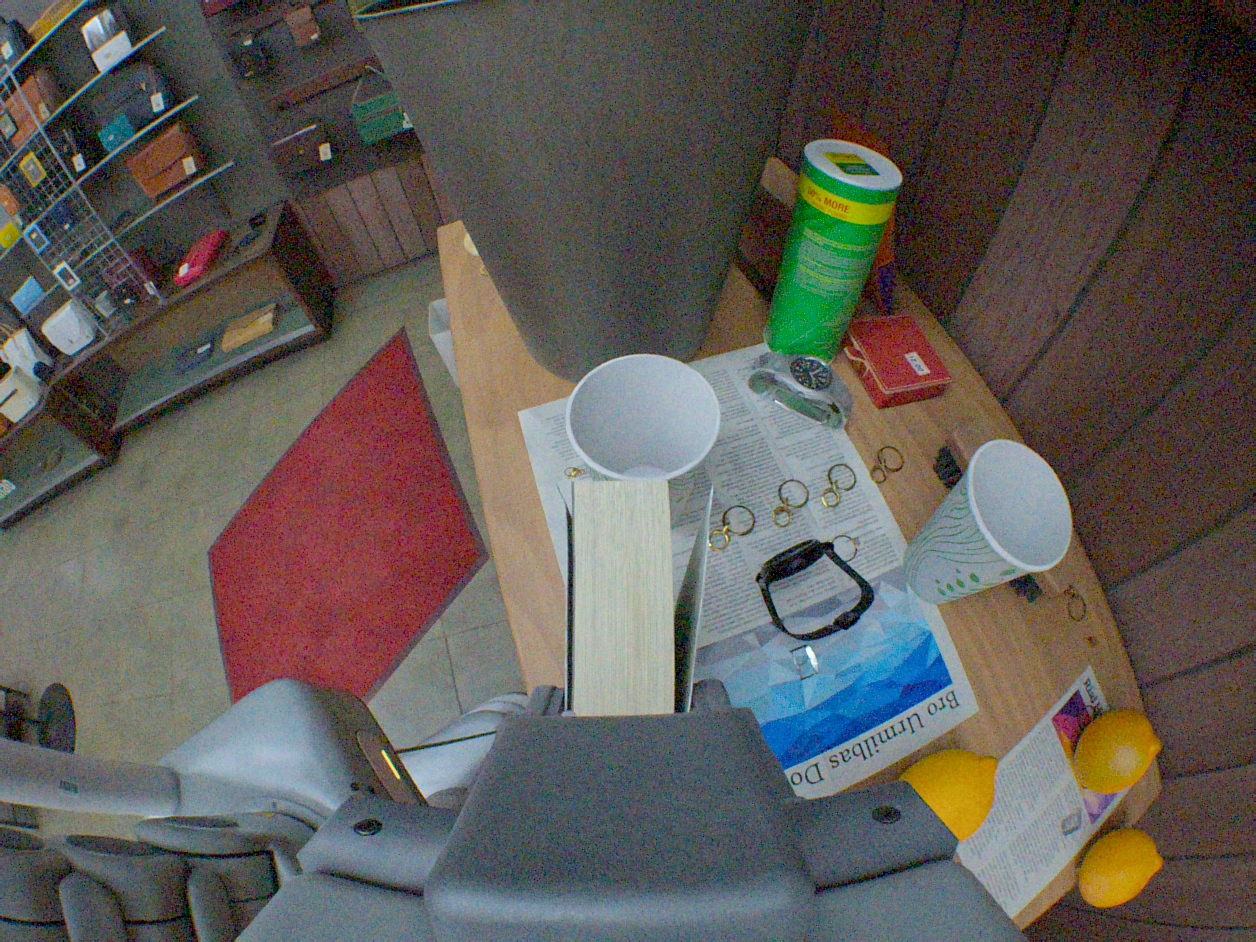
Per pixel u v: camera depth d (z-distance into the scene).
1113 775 0.168
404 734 1.084
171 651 1.214
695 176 0.235
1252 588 0.121
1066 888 0.168
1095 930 0.190
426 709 1.112
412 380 1.602
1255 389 0.111
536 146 0.217
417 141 1.507
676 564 0.333
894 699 0.272
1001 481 0.253
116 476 1.599
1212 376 0.146
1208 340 0.143
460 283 0.493
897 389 0.355
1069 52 0.150
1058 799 0.208
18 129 0.527
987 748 0.243
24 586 1.378
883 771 0.251
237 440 1.585
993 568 0.217
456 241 0.533
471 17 0.156
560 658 0.311
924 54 0.278
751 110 0.207
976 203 0.314
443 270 0.510
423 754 0.833
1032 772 0.225
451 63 0.182
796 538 0.332
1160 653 0.209
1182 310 0.158
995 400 0.369
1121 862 0.132
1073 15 0.126
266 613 1.254
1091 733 0.201
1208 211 0.109
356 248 1.800
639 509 0.160
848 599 0.308
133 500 1.520
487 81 0.187
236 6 0.828
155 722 1.096
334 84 1.201
